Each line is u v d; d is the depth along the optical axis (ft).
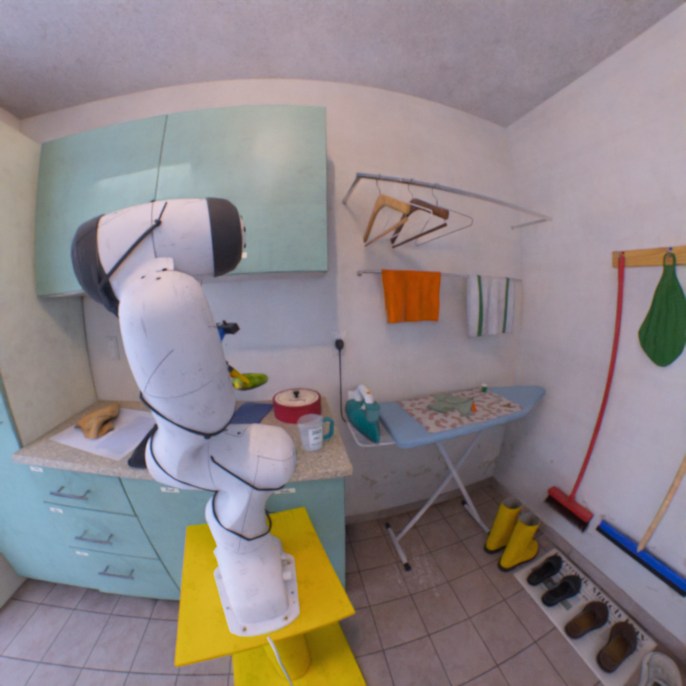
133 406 3.001
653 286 1.814
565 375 3.249
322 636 2.025
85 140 1.730
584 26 1.312
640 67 1.283
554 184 3.009
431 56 2.320
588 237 2.634
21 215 1.586
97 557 1.792
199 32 1.768
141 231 0.667
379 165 3.377
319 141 2.306
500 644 1.643
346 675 1.557
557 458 3.221
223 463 1.031
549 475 3.320
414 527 3.985
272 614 0.969
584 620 1.544
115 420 2.520
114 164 1.885
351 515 4.218
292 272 2.540
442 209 2.065
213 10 1.535
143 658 1.429
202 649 0.744
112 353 3.005
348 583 2.891
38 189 1.682
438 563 3.087
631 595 1.492
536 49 1.793
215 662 1.584
